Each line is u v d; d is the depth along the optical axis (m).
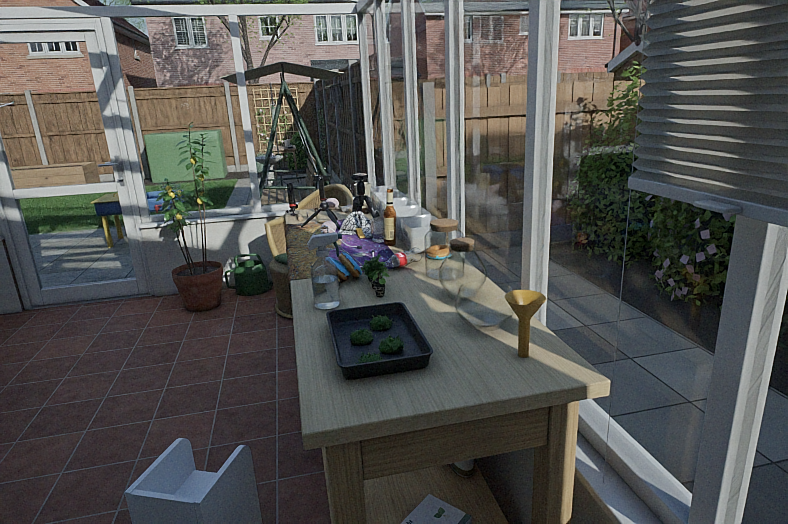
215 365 3.039
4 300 3.944
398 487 1.753
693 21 0.781
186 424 2.491
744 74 0.699
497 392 1.022
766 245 0.767
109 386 2.864
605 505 1.127
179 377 2.924
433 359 1.160
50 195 3.861
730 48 0.720
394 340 1.201
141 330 3.562
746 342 0.817
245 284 4.074
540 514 1.194
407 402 1.003
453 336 1.265
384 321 1.312
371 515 1.641
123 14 3.625
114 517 1.946
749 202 0.702
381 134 3.575
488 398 1.003
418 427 0.973
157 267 4.126
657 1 0.844
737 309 0.827
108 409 2.646
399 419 0.958
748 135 0.696
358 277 1.709
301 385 1.080
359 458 1.011
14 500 2.055
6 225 3.831
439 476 1.794
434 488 1.741
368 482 1.782
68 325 3.701
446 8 2.006
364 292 1.575
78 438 2.424
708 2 0.752
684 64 0.803
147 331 3.541
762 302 0.797
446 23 2.025
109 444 2.370
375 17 3.339
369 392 1.043
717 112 0.752
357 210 2.476
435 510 1.610
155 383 2.873
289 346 3.230
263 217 4.198
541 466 1.160
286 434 2.382
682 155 0.822
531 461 1.564
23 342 3.462
